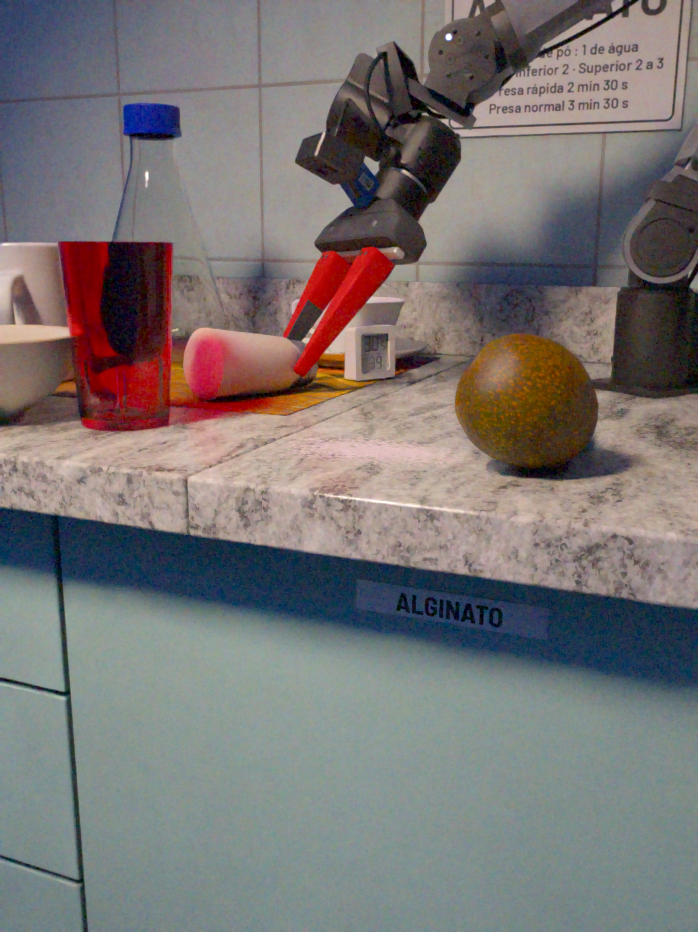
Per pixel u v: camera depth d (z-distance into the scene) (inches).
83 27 45.91
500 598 19.68
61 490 21.56
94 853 26.14
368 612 21.00
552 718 19.82
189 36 43.83
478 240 40.66
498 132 39.22
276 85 42.70
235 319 45.20
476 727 20.58
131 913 26.09
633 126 37.16
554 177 38.86
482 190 40.12
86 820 25.98
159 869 25.30
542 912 20.95
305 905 23.58
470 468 20.99
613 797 19.68
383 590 20.71
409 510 18.24
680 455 22.40
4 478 22.16
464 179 40.32
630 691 19.02
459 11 38.77
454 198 40.67
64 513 21.68
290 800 23.04
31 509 22.05
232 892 24.45
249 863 24.00
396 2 39.80
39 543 24.40
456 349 41.22
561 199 38.94
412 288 41.40
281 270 44.63
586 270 39.18
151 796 24.82
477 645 20.13
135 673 24.09
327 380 33.56
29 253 30.88
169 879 25.23
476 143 39.79
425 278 41.96
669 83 36.32
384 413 27.51
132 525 20.99
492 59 29.80
